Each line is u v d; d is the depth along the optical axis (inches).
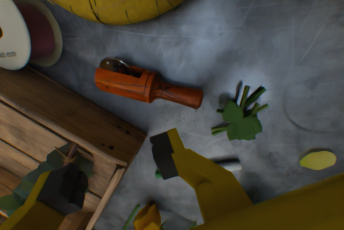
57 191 2.43
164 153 2.53
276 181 8.39
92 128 7.32
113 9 5.27
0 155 13.10
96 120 7.90
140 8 5.19
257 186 8.80
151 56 7.25
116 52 7.56
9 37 6.60
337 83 6.03
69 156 8.29
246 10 5.78
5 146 12.39
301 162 7.62
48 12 7.47
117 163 6.63
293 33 5.73
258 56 6.27
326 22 5.41
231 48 6.38
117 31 7.15
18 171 13.48
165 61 7.20
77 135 6.58
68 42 7.93
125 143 7.57
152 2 5.03
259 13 5.73
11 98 6.49
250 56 6.34
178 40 6.72
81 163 10.13
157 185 10.65
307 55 5.90
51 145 11.03
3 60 7.17
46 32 7.48
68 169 2.80
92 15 5.71
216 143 8.30
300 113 6.76
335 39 5.53
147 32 6.87
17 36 6.49
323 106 6.45
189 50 6.77
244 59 6.43
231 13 5.92
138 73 7.11
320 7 5.29
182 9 6.23
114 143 7.22
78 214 13.48
